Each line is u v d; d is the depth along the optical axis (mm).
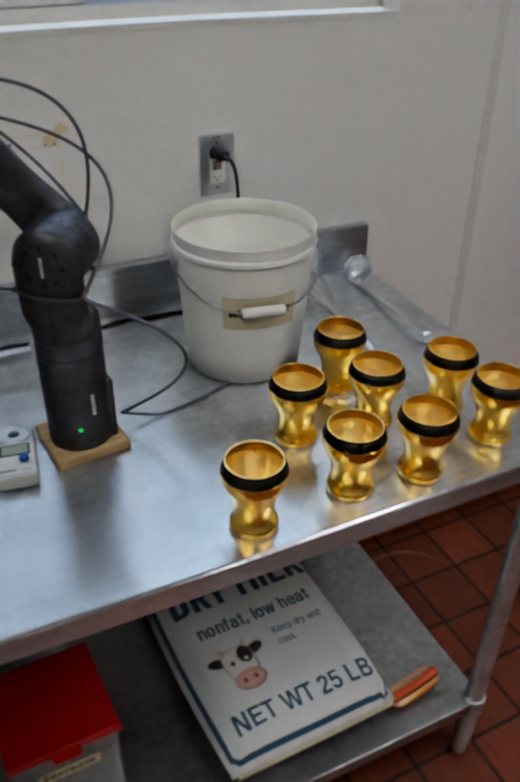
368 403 1111
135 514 985
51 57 1176
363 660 1472
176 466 1068
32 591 873
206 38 1267
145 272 1418
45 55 1171
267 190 1471
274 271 1123
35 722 1259
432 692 1554
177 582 890
